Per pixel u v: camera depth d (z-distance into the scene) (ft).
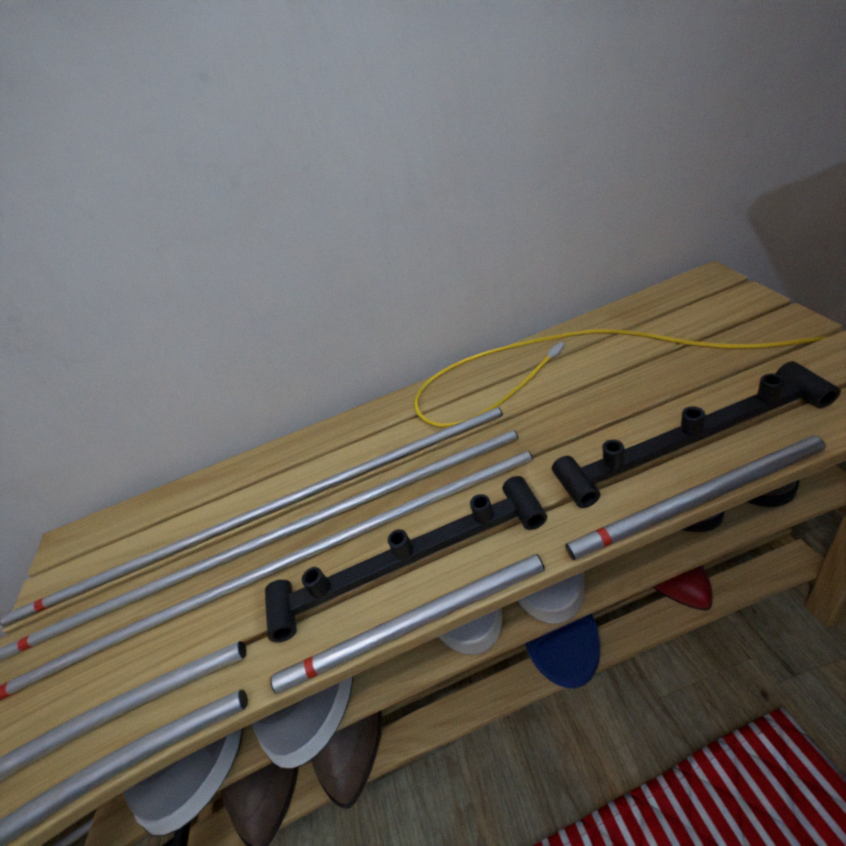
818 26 2.072
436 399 2.249
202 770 1.864
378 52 1.657
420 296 2.202
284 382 2.251
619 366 2.122
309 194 1.836
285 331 2.112
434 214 2.013
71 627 1.835
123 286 1.833
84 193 1.646
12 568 2.401
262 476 2.170
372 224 1.963
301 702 1.858
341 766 2.284
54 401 2.002
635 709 2.571
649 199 2.268
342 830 2.524
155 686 1.564
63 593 1.930
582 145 2.035
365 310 2.163
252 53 1.566
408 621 1.510
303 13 1.550
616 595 2.082
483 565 1.630
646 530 1.588
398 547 1.598
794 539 2.715
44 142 1.557
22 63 1.470
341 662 1.497
